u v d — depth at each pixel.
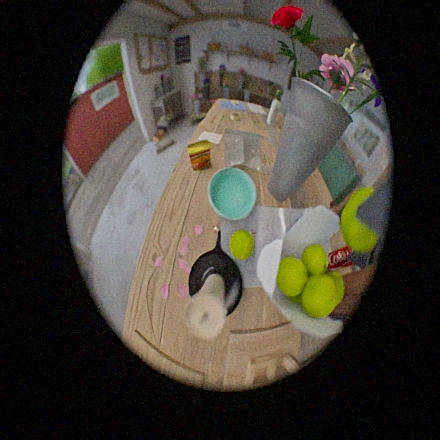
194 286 0.150
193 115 2.430
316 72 0.140
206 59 1.977
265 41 1.513
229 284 0.163
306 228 0.147
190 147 0.355
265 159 0.480
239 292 0.148
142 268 0.156
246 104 1.098
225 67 1.954
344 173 0.956
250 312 0.139
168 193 0.318
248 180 0.310
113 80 1.354
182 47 1.733
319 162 0.173
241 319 0.129
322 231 0.128
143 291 0.120
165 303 0.125
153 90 1.704
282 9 0.057
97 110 1.050
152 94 1.713
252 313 0.137
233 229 0.272
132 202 1.059
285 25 0.080
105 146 1.739
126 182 1.237
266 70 2.014
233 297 0.144
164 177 1.438
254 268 0.207
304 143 0.172
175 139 2.113
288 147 0.222
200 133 0.576
